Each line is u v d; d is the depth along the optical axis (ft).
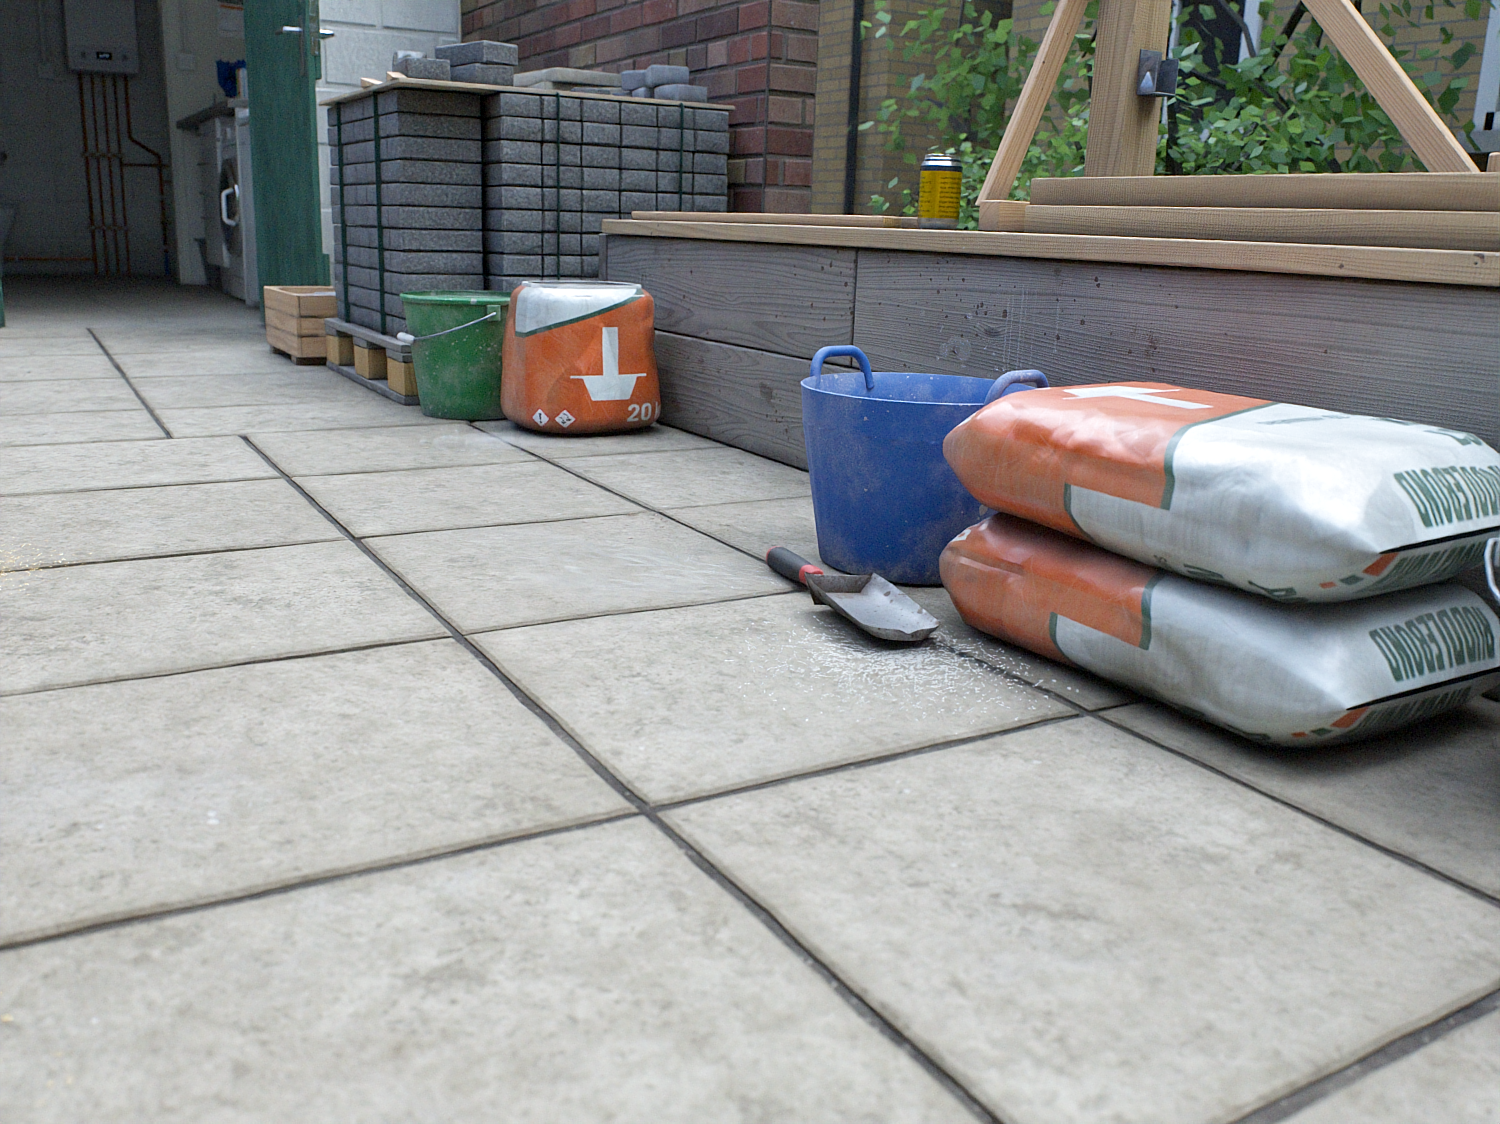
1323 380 4.491
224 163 19.081
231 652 4.124
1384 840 3.095
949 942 2.584
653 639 4.399
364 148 10.209
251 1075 2.109
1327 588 3.360
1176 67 6.022
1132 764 3.500
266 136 14.639
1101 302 5.367
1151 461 3.710
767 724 3.692
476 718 3.670
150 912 2.598
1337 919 2.725
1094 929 2.660
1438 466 3.506
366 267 10.741
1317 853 3.026
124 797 3.080
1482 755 3.623
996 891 2.804
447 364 8.827
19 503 6.062
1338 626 3.469
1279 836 3.105
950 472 4.982
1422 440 3.629
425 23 16.138
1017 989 2.431
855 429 5.020
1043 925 2.669
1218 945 2.611
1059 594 4.093
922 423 4.904
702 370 8.486
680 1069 2.169
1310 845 3.064
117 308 17.915
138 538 5.485
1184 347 5.012
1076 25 6.105
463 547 5.530
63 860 2.770
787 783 3.348
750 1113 2.061
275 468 7.190
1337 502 3.282
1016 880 2.856
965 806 3.218
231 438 8.001
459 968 2.442
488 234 9.908
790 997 2.383
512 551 5.489
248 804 3.079
